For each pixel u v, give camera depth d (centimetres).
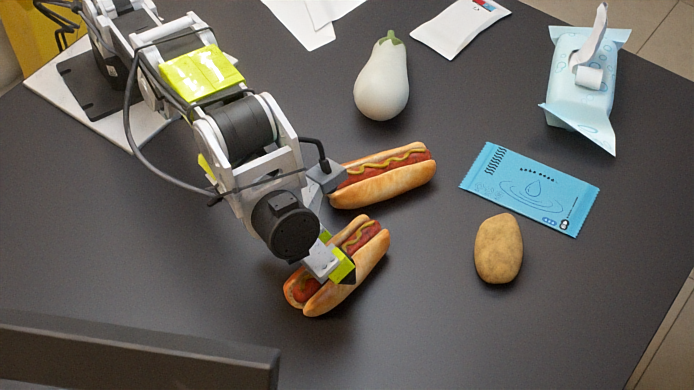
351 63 129.9
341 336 102.4
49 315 44.2
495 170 117.3
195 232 111.0
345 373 99.6
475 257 107.2
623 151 120.5
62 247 109.2
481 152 119.9
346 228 106.7
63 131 120.9
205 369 41.4
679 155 120.2
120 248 109.3
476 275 107.8
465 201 114.7
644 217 113.7
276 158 86.4
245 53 130.8
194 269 107.6
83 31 213.9
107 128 120.1
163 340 42.7
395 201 114.5
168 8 136.7
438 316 104.3
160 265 107.9
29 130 120.9
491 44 133.0
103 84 124.0
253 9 136.9
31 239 109.9
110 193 114.5
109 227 111.2
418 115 123.8
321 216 112.9
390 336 102.5
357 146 120.1
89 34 121.4
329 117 123.3
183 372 41.5
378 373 99.6
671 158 119.9
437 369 100.1
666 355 188.7
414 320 103.9
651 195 115.9
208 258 108.6
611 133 119.1
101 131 119.8
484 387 98.8
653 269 108.8
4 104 123.8
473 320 104.0
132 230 111.0
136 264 107.9
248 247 109.8
